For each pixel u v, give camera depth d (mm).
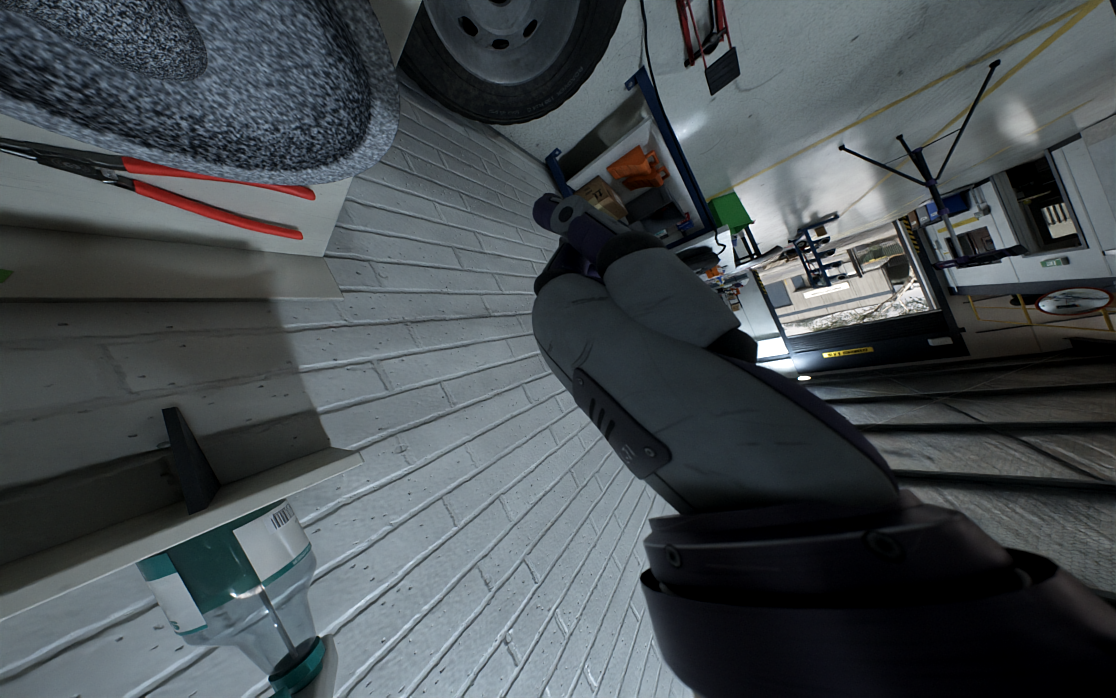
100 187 231
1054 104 2268
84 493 235
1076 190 3601
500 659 431
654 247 77
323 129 186
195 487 211
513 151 1104
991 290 5441
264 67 157
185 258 314
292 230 333
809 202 3153
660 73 988
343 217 487
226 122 171
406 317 511
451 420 508
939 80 1493
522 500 564
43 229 253
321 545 329
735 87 1149
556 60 727
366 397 417
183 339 304
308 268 403
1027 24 1253
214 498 229
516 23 652
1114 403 3977
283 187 263
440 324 562
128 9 106
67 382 246
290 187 267
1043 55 1530
